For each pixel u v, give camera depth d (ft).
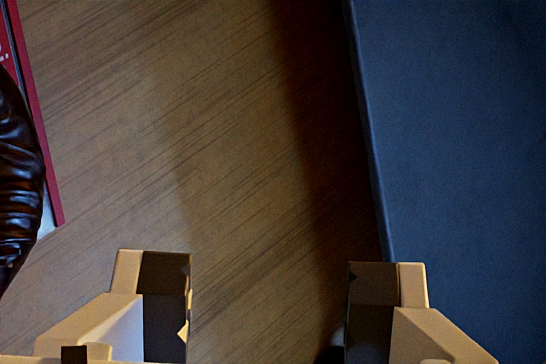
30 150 1.104
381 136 1.288
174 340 0.942
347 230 1.537
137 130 1.279
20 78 1.162
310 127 1.459
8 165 1.096
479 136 1.408
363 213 1.553
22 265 1.207
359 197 1.542
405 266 0.949
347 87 1.492
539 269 1.543
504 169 1.454
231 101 1.364
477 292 1.458
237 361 1.439
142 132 1.284
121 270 0.945
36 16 1.171
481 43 1.381
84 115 1.229
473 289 1.451
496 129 1.429
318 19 1.438
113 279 0.937
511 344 1.528
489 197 1.442
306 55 1.434
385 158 1.299
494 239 1.464
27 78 1.161
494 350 1.503
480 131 1.408
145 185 1.299
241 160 1.390
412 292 0.925
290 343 1.498
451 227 1.400
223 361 1.423
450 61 1.348
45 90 1.192
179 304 0.927
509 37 1.417
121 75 1.252
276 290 1.465
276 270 1.460
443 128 1.359
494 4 1.386
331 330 1.547
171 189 1.325
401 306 0.914
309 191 1.476
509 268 1.496
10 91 1.080
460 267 1.425
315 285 1.512
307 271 1.498
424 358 0.892
